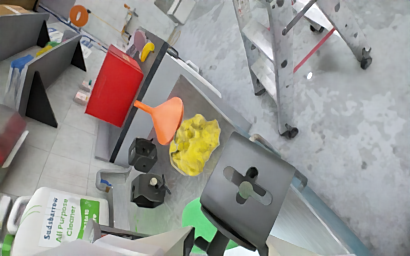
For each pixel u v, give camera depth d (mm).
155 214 368
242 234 101
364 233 610
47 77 828
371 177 655
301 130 1004
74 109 973
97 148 850
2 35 641
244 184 227
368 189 652
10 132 436
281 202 98
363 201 654
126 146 868
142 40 920
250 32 856
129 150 427
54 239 312
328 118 896
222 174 113
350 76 847
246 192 221
